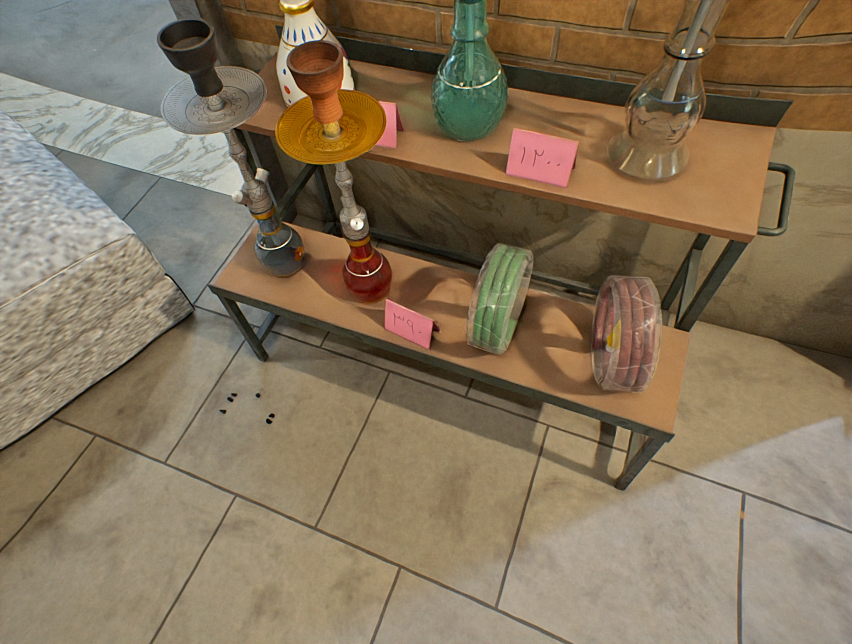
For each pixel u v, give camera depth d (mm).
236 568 1163
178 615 1127
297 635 1089
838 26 830
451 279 1124
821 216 1048
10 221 1214
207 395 1387
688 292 1083
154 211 1754
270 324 1393
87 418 1381
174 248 1663
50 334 1226
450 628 1073
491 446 1257
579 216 1263
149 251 1305
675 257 1253
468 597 1099
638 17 887
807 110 915
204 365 1435
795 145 961
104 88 2123
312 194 1591
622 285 868
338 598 1117
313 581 1137
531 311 1067
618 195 861
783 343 1337
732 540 1120
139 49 2248
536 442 1254
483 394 1327
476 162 927
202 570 1167
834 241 1081
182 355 1457
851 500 1151
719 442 1223
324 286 1141
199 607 1131
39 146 1402
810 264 1139
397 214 1512
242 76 881
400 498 1211
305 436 1307
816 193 1016
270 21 1165
